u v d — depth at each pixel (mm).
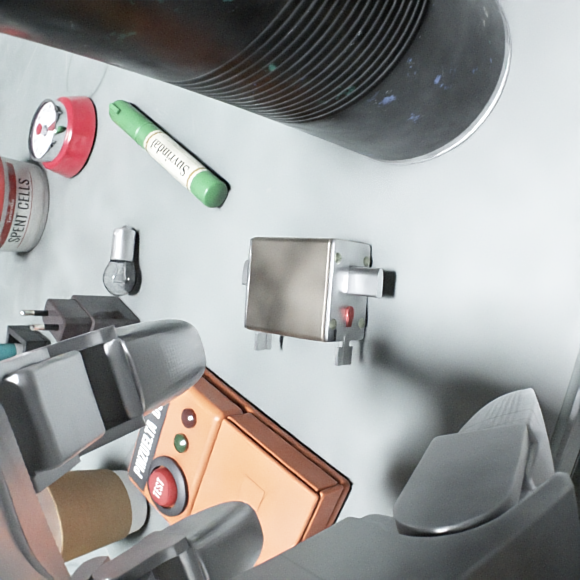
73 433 110
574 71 208
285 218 304
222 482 286
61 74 484
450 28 185
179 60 149
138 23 129
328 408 282
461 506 60
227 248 332
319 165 291
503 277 227
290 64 161
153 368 144
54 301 358
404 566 51
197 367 159
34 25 123
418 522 59
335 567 55
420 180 253
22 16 117
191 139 357
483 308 233
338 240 248
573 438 215
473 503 59
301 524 252
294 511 255
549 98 215
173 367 149
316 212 291
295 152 301
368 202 271
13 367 106
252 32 143
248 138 324
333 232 284
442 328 244
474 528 54
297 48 155
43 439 102
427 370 248
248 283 278
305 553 60
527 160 221
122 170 406
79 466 436
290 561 59
